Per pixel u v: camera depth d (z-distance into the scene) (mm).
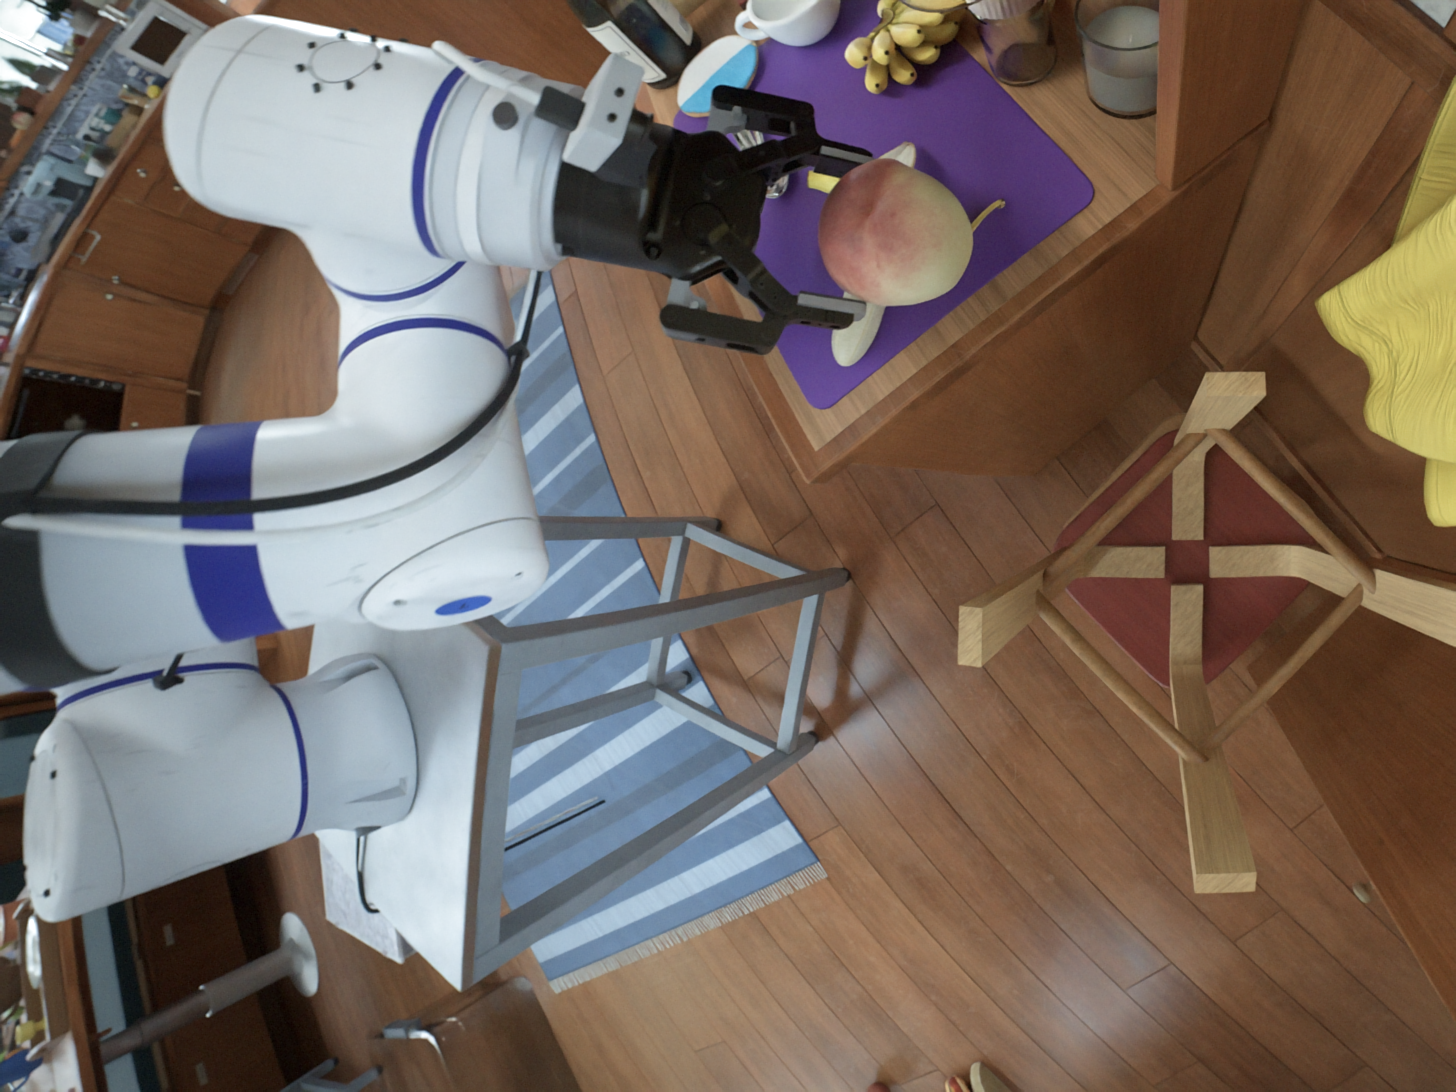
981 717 1075
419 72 168
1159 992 818
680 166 266
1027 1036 787
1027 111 498
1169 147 406
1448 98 270
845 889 934
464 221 186
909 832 986
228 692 207
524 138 194
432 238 182
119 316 1173
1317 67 405
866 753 1053
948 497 1238
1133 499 552
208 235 1503
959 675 1108
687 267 258
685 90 527
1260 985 806
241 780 181
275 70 125
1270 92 437
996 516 1218
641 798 1000
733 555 1085
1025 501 1225
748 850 962
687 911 893
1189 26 290
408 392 189
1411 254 294
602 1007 766
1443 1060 668
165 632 78
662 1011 779
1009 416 679
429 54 177
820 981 840
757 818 992
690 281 265
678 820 629
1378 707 634
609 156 211
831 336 442
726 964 846
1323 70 401
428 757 330
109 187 1009
